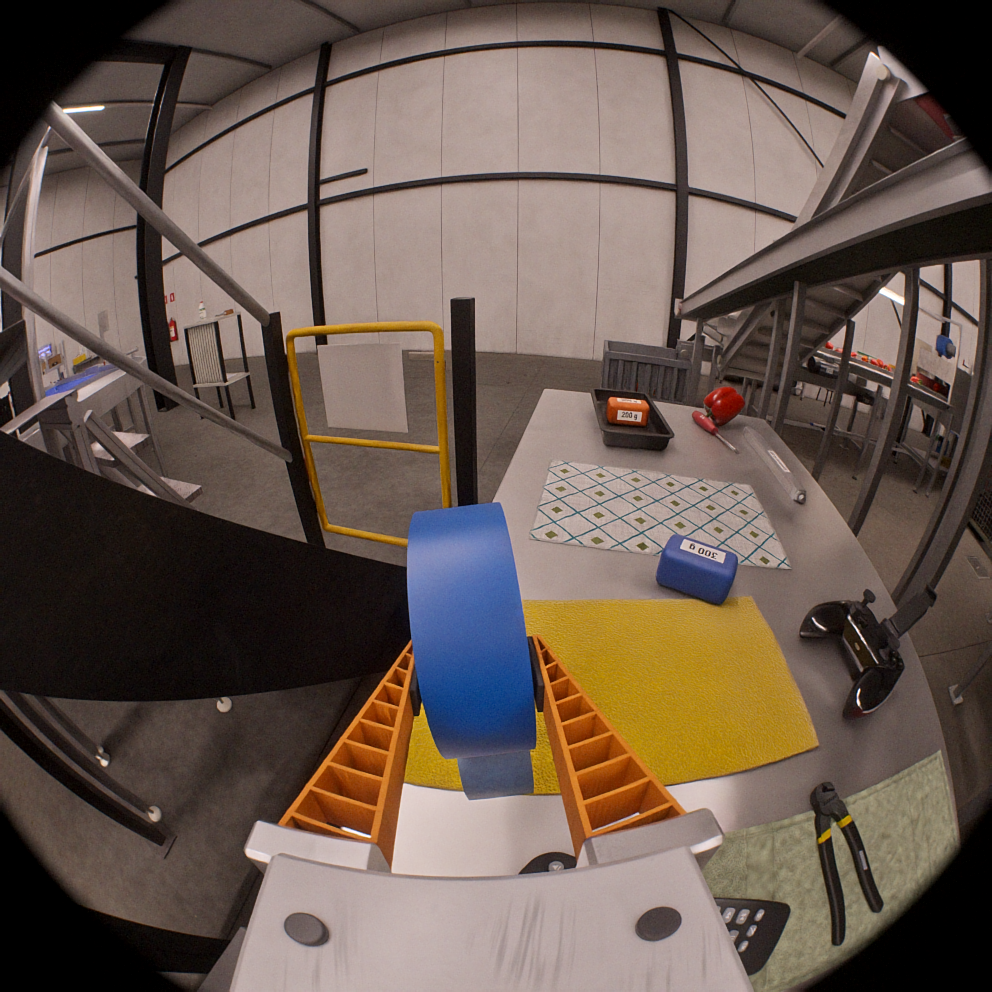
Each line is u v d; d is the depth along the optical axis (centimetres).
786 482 60.0
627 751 8.6
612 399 81.4
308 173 448.5
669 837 5.5
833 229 66.4
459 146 413.3
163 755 82.9
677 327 467.3
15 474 12.3
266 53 268.7
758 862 14.8
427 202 465.4
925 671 92.9
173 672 28.7
